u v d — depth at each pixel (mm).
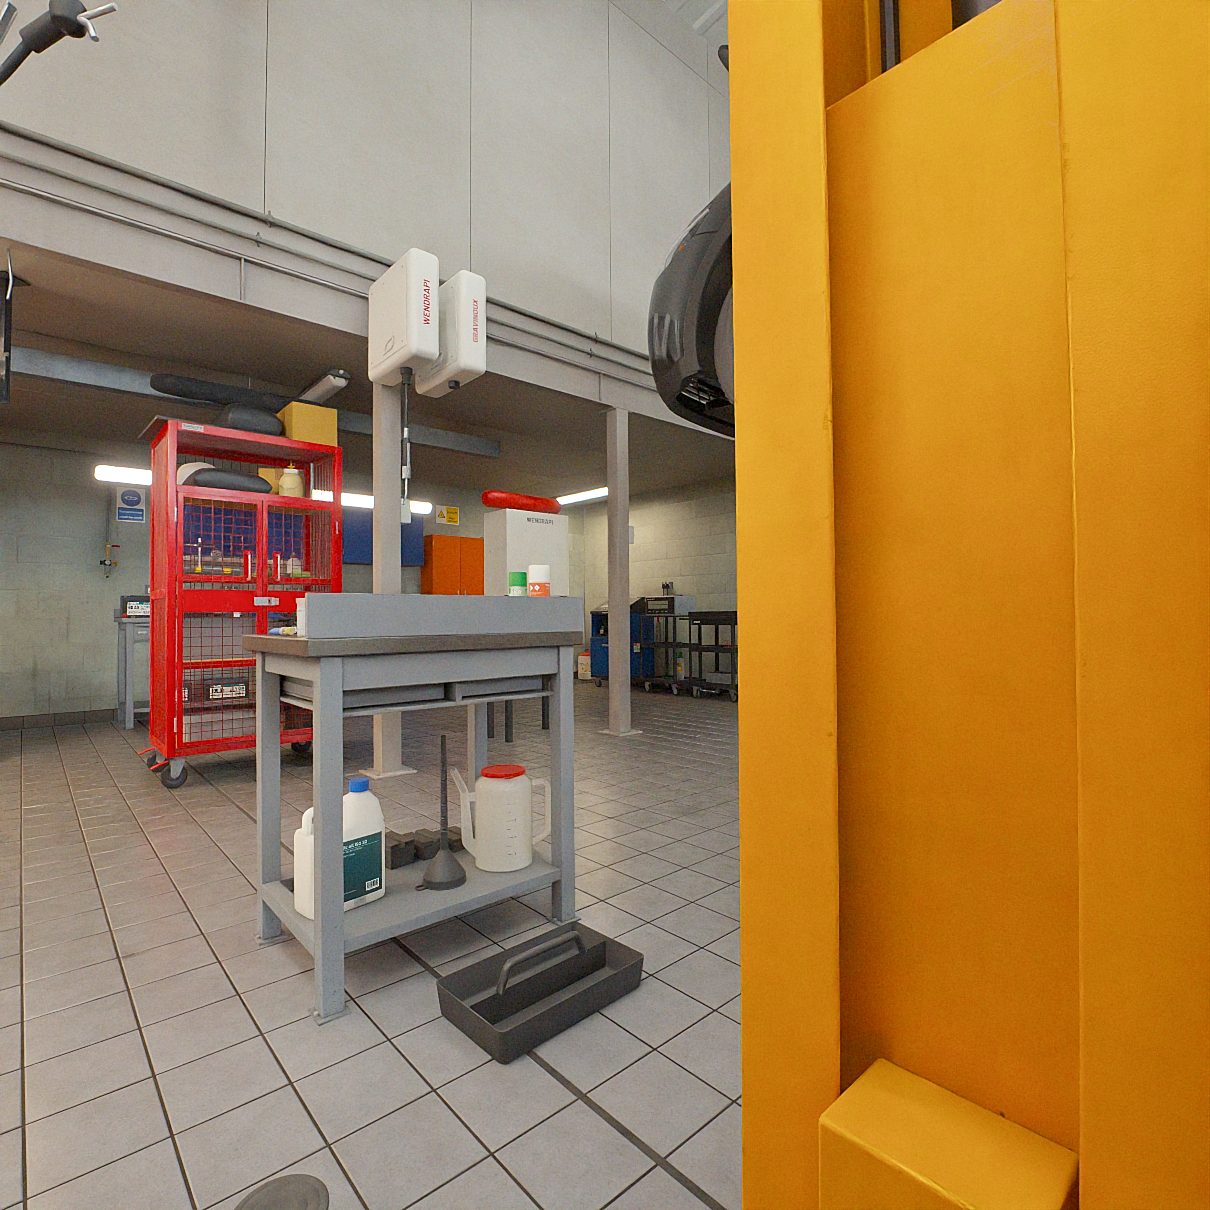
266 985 1564
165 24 3004
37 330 3482
